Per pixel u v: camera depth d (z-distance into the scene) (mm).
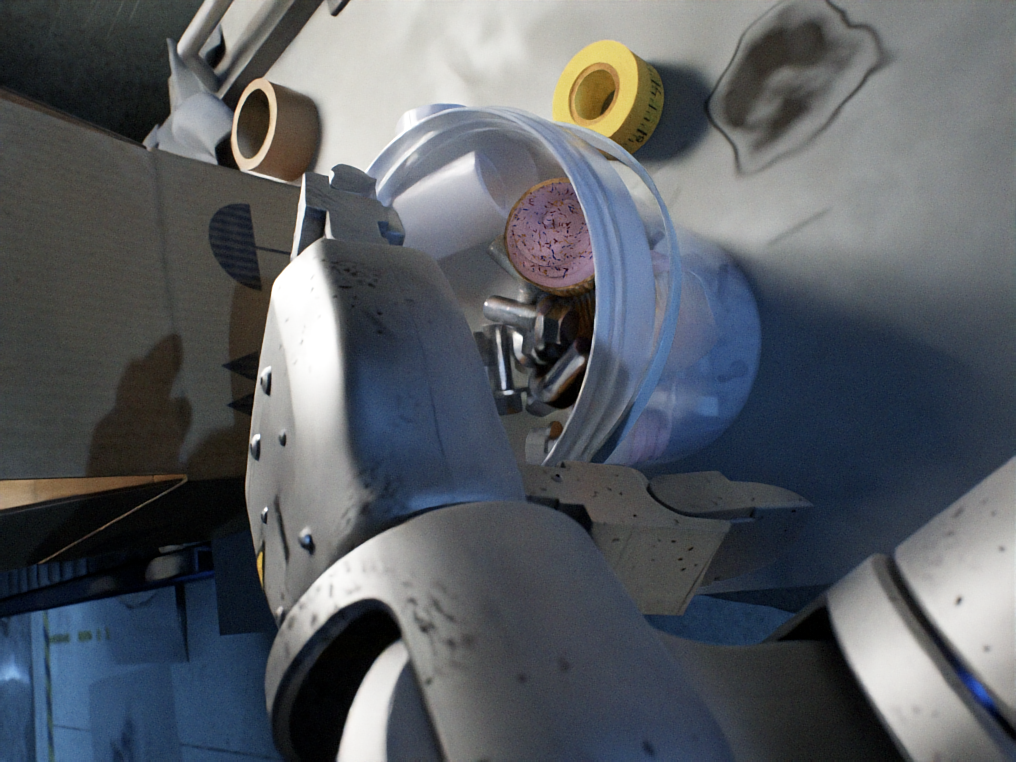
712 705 92
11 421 378
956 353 332
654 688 83
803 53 384
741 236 406
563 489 145
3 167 420
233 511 628
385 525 106
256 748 2433
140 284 469
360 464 111
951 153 336
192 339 487
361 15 670
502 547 96
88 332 430
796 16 388
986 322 324
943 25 340
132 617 3148
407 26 622
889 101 355
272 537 137
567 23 498
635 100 419
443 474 113
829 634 117
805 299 380
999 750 68
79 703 3676
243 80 792
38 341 404
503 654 81
